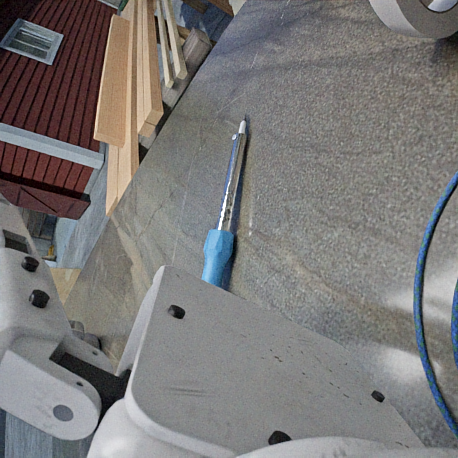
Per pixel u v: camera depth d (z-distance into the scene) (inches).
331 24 11.40
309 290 9.86
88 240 175.98
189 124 19.53
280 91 13.07
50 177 184.91
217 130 16.56
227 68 17.27
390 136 8.66
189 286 4.47
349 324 8.52
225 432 2.09
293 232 10.91
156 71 36.43
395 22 6.80
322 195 10.23
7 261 2.97
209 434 2.00
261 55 14.82
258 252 12.09
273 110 13.18
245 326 4.12
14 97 173.30
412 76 8.37
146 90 34.35
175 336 3.01
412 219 7.73
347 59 10.46
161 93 34.09
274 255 11.39
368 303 8.22
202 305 4.06
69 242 224.53
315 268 9.86
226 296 4.87
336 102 10.51
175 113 21.84
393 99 8.77
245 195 13.47
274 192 12.09
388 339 7.56
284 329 4.76
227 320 4.01
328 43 11.35
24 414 2.26
